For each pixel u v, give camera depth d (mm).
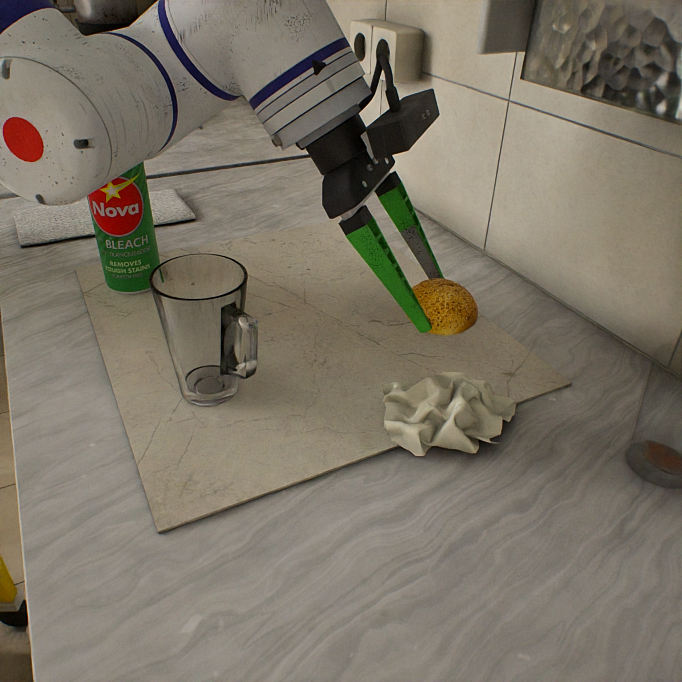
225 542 436
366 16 964
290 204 973
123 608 392
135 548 430
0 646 1280
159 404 555
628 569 424
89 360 614
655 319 620
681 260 579
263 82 494
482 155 797
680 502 475
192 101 525
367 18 962
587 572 421
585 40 512
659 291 608
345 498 472
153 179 1056
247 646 373
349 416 546
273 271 775
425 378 545
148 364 605
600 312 683
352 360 618
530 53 567
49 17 423
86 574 412
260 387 578
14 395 566
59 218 883
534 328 681
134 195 664
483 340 653
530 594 406
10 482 1655
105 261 702
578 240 686
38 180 422
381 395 572
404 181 980
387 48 884
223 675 358
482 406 528
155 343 636
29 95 388
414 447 511
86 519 450
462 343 647
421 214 949
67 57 409
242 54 488
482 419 528
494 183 789
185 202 971
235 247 830
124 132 434
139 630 380
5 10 406
